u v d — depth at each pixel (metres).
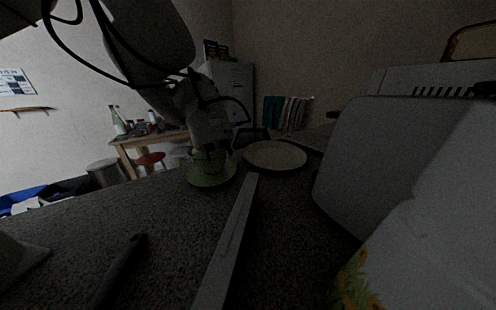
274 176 0.297
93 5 0.119
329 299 0.105
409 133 0.099
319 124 1.028
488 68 0.230
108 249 0.161
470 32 0.288
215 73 1.223
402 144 0.103
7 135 1.019
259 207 0.217
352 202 0.148
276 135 1.509
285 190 0.253
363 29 0.673
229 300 0.094
